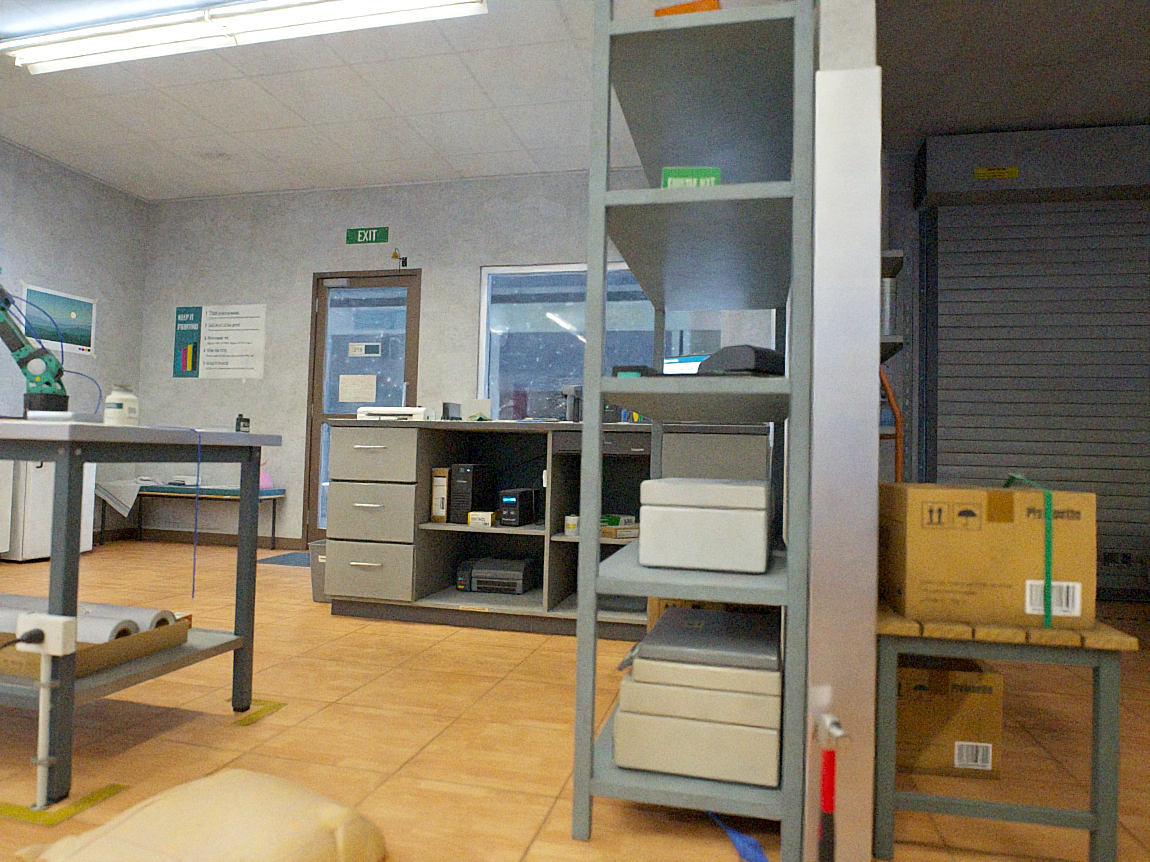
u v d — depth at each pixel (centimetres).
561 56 367.0
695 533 158.6
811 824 132.8
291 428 558.3
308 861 115.5
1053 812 133.9
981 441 443.9
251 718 205.0
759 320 481.9
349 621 327.4
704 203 147.2
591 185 150.8
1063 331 435.3
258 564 478.9
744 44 153.6
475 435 386.7
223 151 495.0
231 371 572.4
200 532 572.0
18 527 446.3
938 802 138.3
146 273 596.2
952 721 178.8
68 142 483.2
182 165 521.1
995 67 362.3
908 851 143.3
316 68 383.6
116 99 421.4
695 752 146.7
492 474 365.5
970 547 141.3
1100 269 432.1
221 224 581.5
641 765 149.4
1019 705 233.5
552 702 227.5
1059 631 134.7
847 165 136.7
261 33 335.4
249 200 576.5
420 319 537.7
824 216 137.2
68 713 154.0
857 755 131.6
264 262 570.6
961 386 447.2
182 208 591.0
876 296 134.5
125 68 385.8
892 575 155.4
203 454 193.7
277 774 170.5
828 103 138.0
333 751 184.9
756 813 138.0
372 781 168.7
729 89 172.8
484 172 523.1
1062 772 181.7
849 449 134.4
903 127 432.4
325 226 559.5
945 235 453.1
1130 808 162.2
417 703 222.9
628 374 164.0
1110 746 131.6
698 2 156.2
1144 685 256.8
